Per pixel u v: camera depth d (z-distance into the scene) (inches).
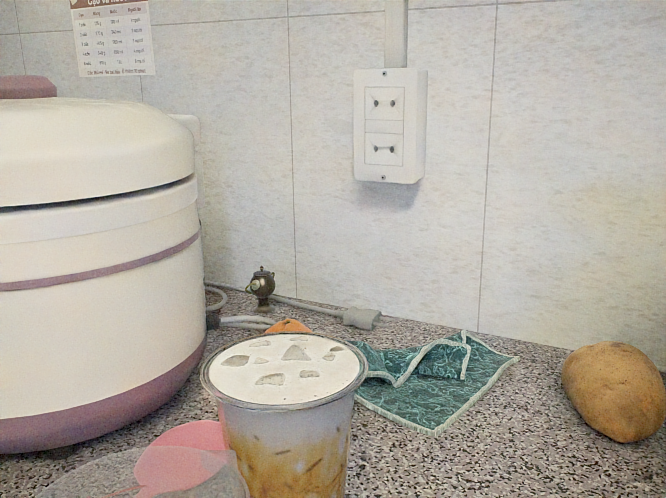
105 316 17.79
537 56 24.06
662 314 24.27
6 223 15.93
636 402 18.79
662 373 24.10
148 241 18.54
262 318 26.63
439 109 26.46
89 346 17.71
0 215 15.92
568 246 25.34
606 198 24.17
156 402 20.30
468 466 18.60
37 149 15.96
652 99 22.56
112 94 35.39
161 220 18.94
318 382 12.86
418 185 27.81
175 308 19.95
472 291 27.87
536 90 24.39
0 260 16.18
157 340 19.40
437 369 23.68
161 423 21.09
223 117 32.05
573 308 25.89
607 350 19.99
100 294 17.58
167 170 18.89
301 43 28.80
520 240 26.23
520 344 26.79
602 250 24.74
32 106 17.71
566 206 24.97
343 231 30.32
